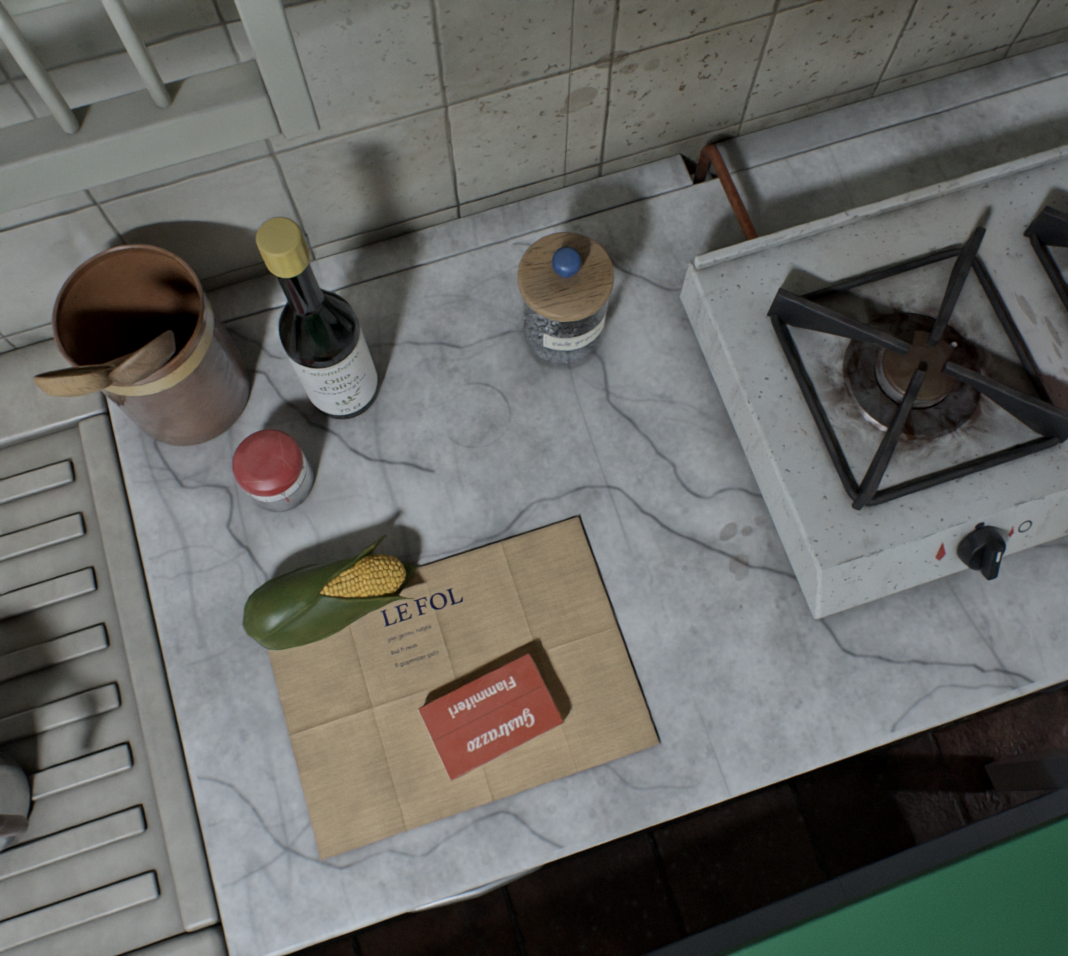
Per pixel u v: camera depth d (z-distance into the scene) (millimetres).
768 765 883
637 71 927
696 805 874
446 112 895
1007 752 1737
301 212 958
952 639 915
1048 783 1525
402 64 824
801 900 1455
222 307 1019
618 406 984
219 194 898
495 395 989
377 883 856
